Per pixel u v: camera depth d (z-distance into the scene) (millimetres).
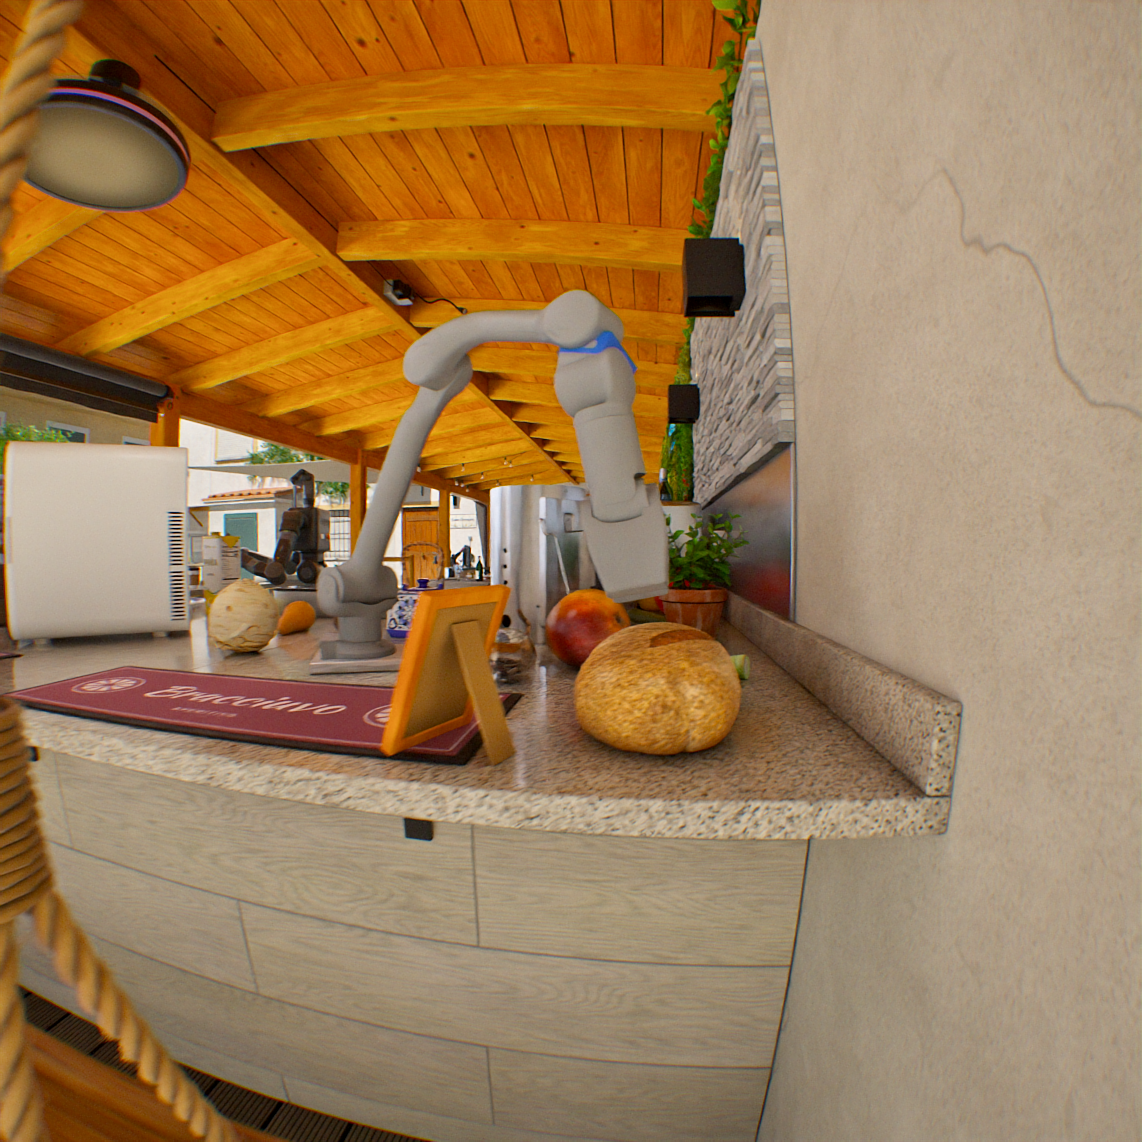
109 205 1191
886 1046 356
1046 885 222
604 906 677
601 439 548
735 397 1119
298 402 3923
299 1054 775
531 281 2587
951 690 342
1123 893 171
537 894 689
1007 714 276
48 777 821
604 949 681
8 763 188
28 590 807
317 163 1688
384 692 619
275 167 1662
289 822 738
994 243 264
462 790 375
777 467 842
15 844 185
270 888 753
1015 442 270
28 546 804
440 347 646
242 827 752
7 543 782
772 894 645
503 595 474
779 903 644
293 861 742
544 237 2005
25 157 177
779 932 646
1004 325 268
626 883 671
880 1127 329
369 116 1257
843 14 397
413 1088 745
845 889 503
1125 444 188
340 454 5241
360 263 2349
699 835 353
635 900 671
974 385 307
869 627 496
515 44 1122
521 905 693
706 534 1907
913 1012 328
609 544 536
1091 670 211
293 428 4451
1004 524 285
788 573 781
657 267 1992
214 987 792
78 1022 862
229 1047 802
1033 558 258
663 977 672
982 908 274
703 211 1341
